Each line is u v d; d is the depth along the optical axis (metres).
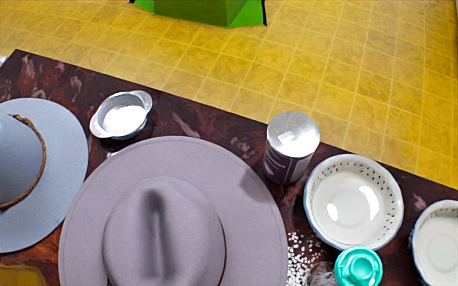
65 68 0.671
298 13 2.038
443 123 1.618
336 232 0.478
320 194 0.507
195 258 0.381
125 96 0.598
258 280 0.458
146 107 0.577
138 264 0.385
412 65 1.817
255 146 0.566
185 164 0.548
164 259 0.407
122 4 2.147
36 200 0.506
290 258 0.475
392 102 1.688
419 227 0.443
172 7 1.955
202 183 0.532
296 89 1.739
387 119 1.637
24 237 0.485
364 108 1.673
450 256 0.448
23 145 0.480
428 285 0.398
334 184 0.515
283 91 1.735
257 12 1.941
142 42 1.948
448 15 2.062
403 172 0.533
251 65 1.827
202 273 0.382
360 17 2.022
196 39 1.940
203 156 0.555
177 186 0.463
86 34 2.016
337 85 1.748
